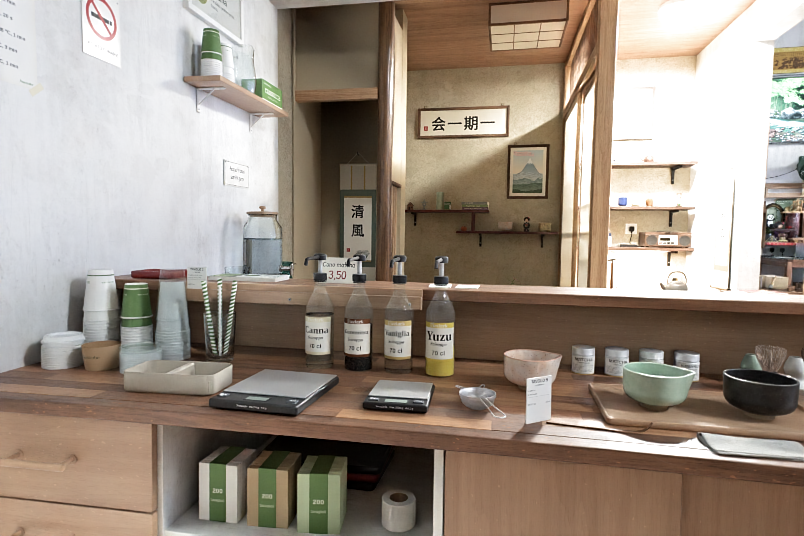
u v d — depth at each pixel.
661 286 3.939
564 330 1.433
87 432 1.109
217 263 2.248
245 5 2.439
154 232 1.843
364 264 3.390
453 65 4.352
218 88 2.052
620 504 0.930
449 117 4.454
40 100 1.392
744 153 3.219
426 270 4.578
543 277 4.390
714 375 1.354
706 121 3.833
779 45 5.302
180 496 1.165
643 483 0.921
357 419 0.998
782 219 5.348
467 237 4.493
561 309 1.431
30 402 1.096
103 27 1.595
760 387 0.988
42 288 1.409
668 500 0.915
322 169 3.426
